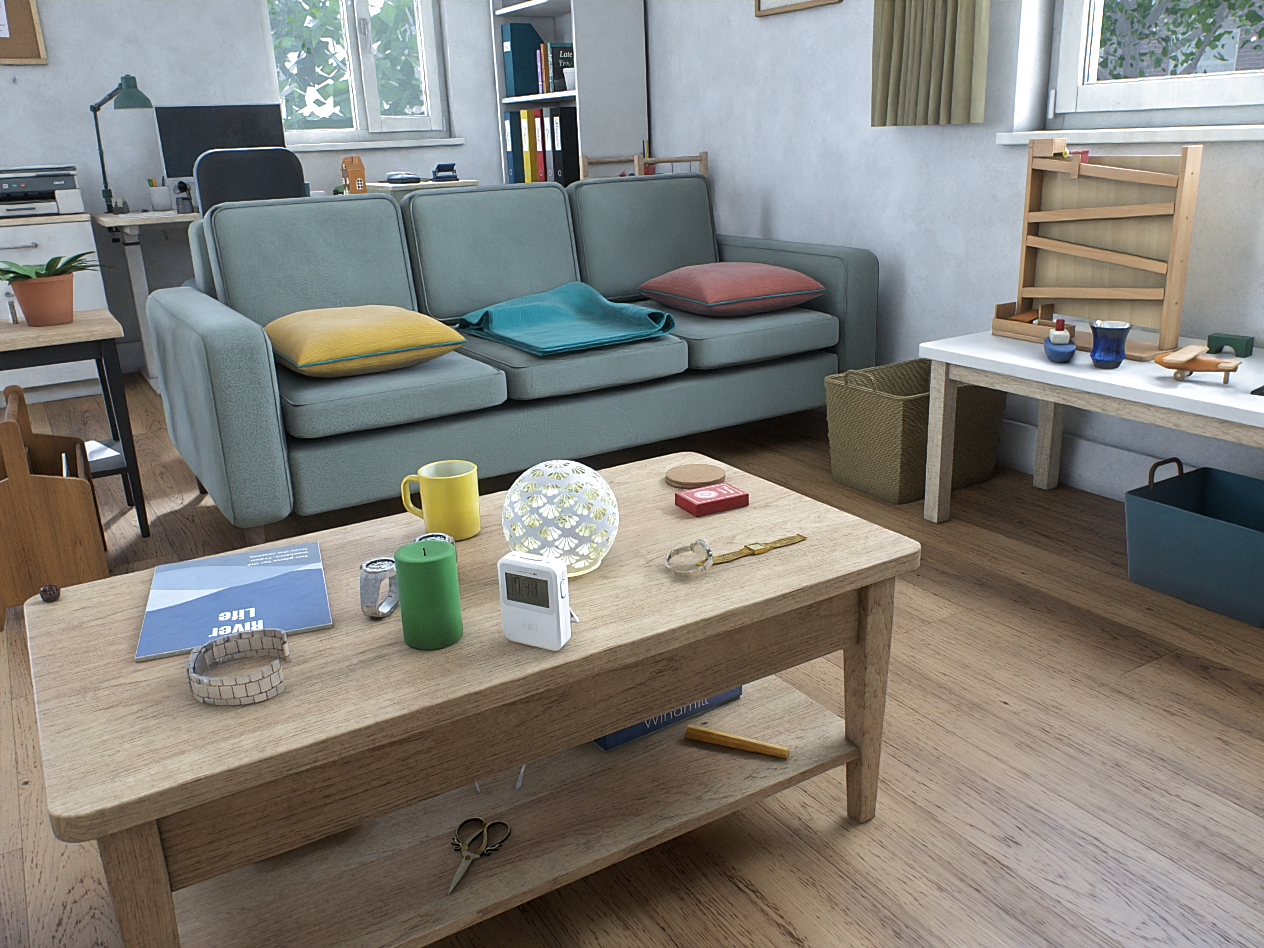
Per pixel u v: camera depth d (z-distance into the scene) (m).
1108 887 1.361
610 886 1.400
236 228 2.785
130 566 2.555
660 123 4.195
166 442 3.636
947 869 1.406
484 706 1.066
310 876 1.247
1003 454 3.010
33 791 1.663
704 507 1.503
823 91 3.371
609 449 2.839
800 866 1.423
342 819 1.064
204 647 1.112
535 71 4.583
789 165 3.582
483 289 3.142
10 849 1.526
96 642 1.193
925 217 3.109
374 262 2.975
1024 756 1.648
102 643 1.190
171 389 2.725
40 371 4.216
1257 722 1.713
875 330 3.221
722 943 1.294
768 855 1.447
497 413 2.652
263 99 4.833
